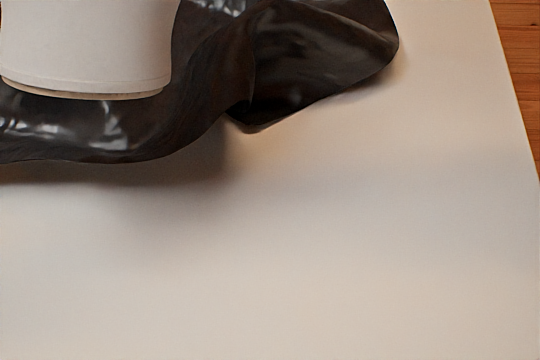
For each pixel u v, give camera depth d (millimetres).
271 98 622
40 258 526
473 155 580
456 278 506
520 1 2052
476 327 480
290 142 594
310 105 622
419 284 503
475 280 504
